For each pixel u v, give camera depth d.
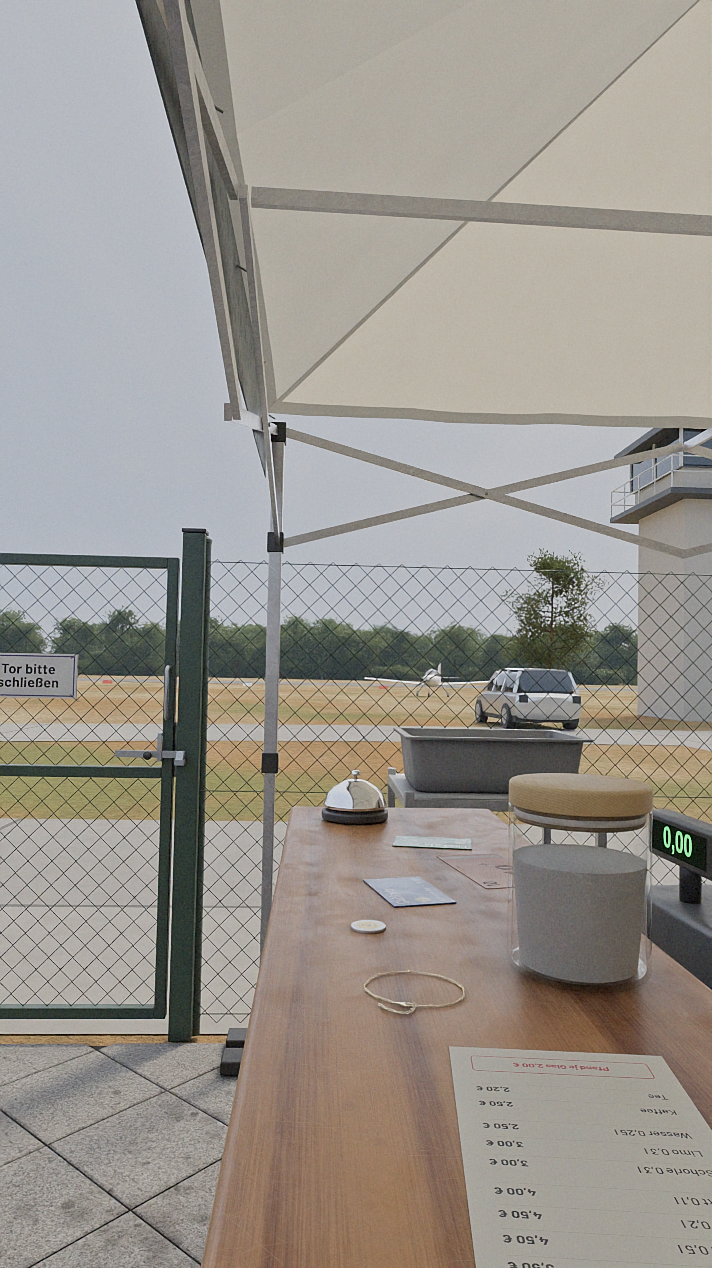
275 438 2.824
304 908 0.644
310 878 0.738
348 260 2.096
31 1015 2.870
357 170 1.741
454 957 0.540
